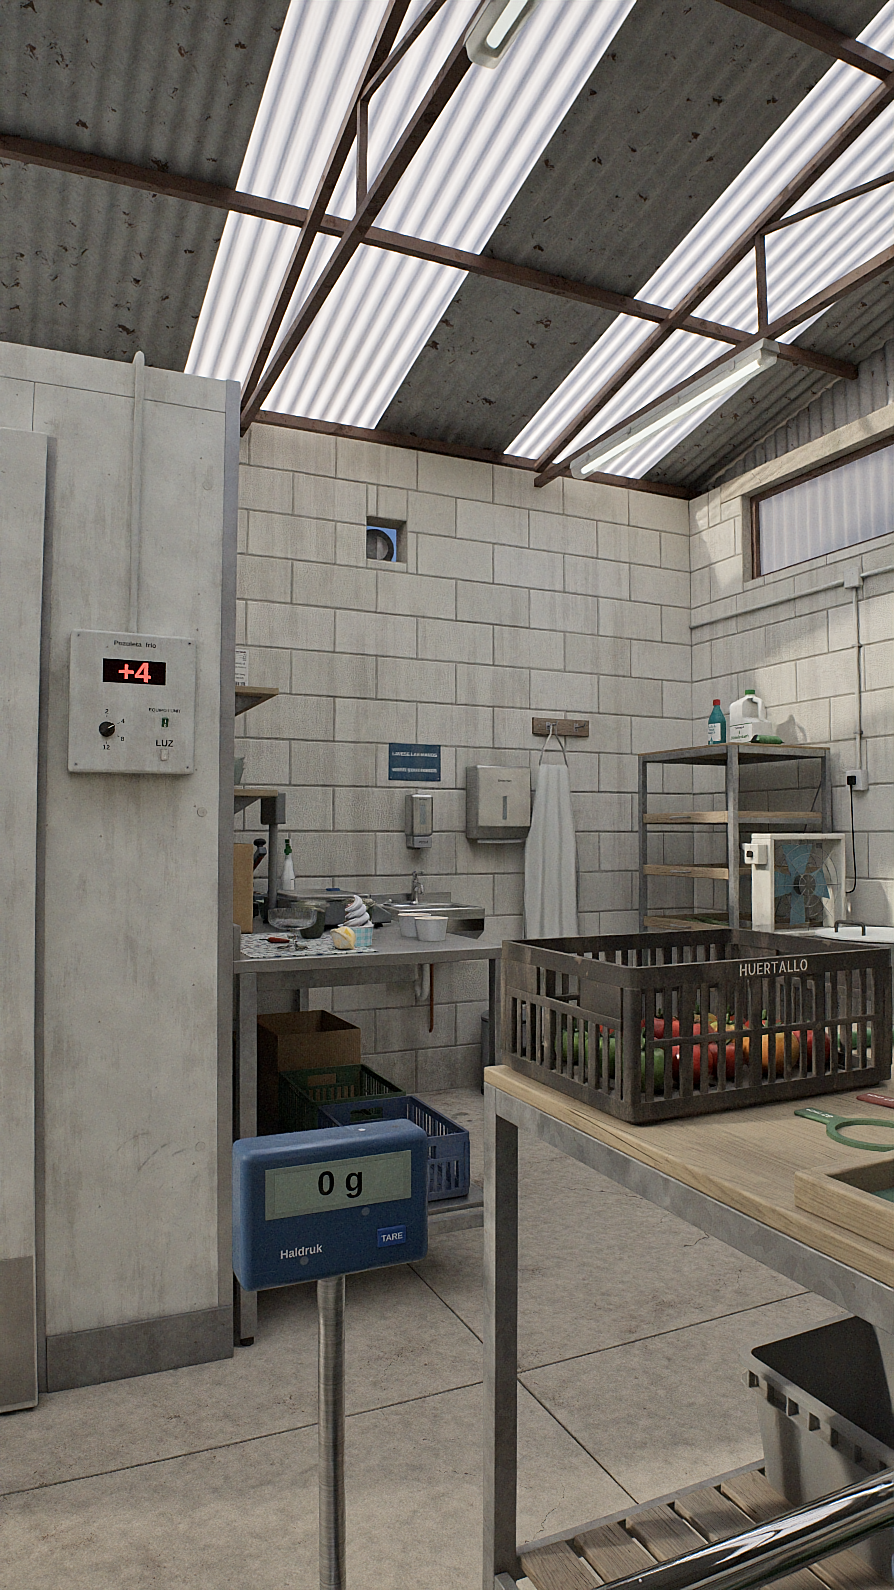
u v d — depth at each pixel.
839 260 3.620
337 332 3.826
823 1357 1.452
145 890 2.097
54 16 2.474
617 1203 3.052
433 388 4.210
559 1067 1.138
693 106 2.914
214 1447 1.797
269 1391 1.990
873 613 4.031
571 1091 1.109
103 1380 2.005
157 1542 1.531
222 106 2.791
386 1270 2.576
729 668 4.860
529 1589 1.438
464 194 3.193
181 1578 1.452
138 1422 1.868
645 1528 1.285
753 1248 0.809
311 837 4.220
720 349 4.119
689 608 5.141
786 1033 1.099
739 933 1.418
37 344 3.722
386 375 4.096
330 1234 1.048
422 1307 2.368
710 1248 2.703
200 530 2.175
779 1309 2.337
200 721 2.160
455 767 4.528
